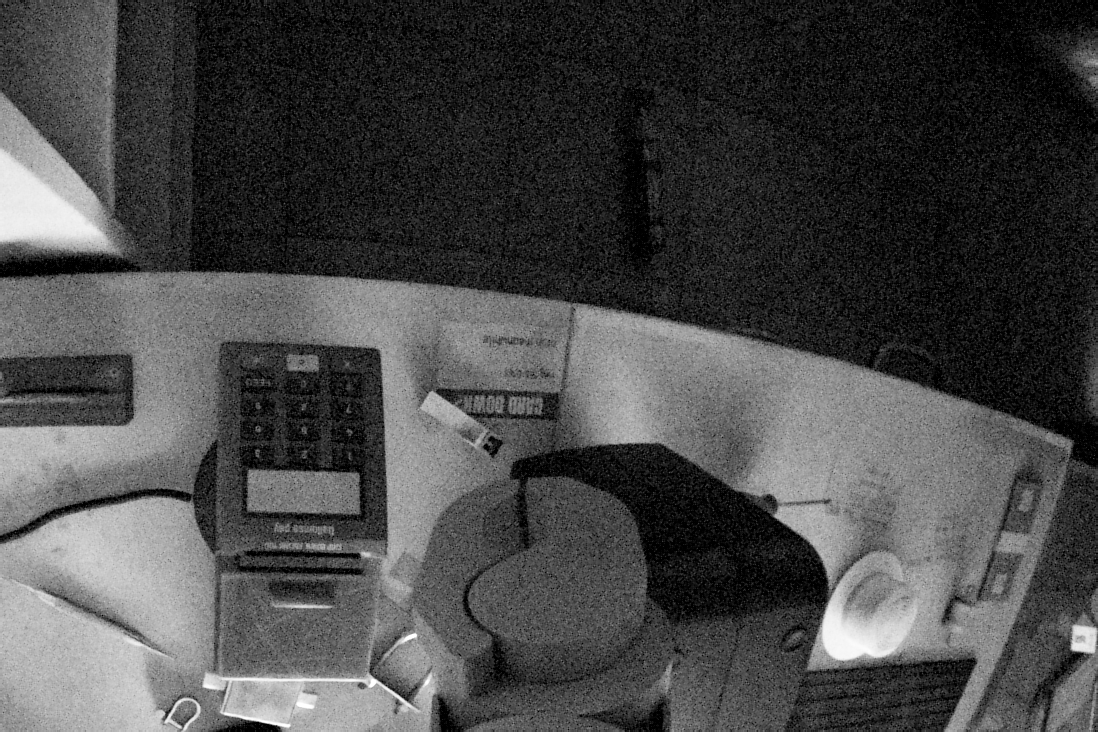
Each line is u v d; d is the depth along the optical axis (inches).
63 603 16.79
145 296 13.88
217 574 12.63
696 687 9.41
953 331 44.10
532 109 40.03
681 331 13.88
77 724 18.75
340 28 38.00
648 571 9.05
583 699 5.36
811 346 46.54
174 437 15.28
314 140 41.86
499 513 8.09
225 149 42.22
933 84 33.18
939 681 18.50
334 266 45.96
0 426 13.82
